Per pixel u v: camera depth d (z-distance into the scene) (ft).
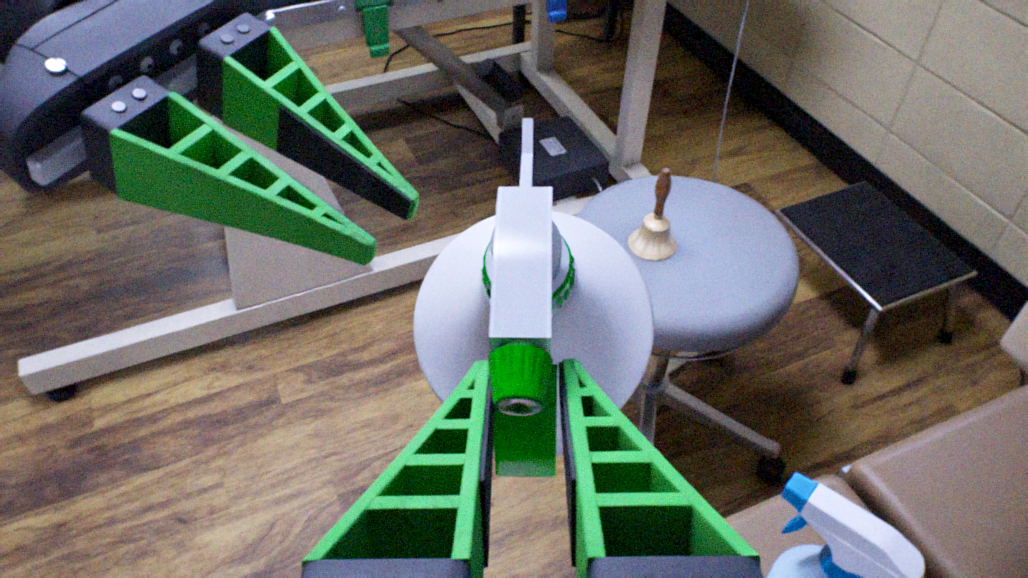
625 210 4.638
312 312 6.455
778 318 4.222
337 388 5.922
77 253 6.924
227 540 5.076
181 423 5.697
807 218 6.149
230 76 0.935
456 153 7.972
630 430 0.567
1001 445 2.680
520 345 0.600
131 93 0.854
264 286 5.924
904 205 7.116
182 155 0.842
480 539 0.518
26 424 5.683
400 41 9.532
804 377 6.020
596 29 9.766
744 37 8.473
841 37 7.244
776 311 4.166
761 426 5.708
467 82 7.036
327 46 9.439
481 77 7.133
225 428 5.669
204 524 5.152
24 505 5.239
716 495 5.320
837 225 6.094
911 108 6.761
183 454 5.517
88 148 0.853
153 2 0.924
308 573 0.430
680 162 7.890
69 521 5.161
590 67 9.141
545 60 8.362
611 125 8.330
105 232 7.117
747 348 6.216
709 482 5.389
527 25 9.826
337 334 6.292
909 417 5.770
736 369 6.070
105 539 5.076
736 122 8.383
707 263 4.331
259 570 4.939
